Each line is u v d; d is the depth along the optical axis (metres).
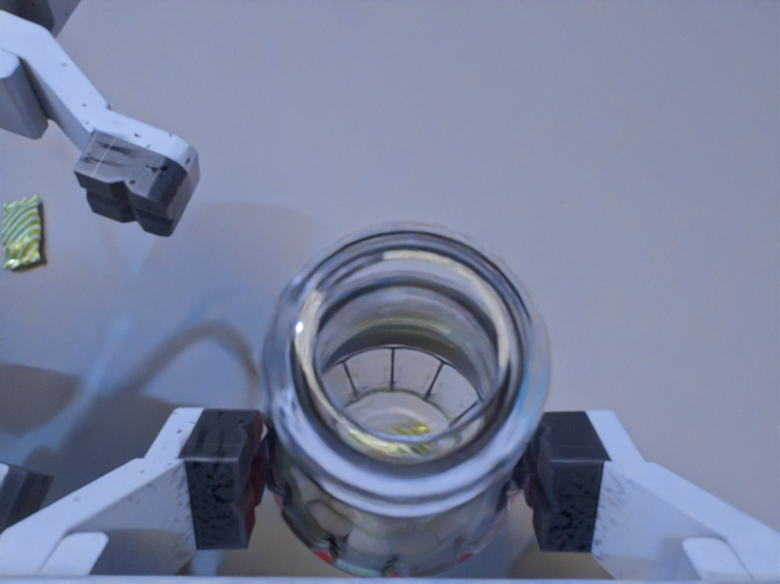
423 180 0.352
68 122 0.124
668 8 0.384
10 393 0.325
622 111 0.358
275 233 0.348
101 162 0.115
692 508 0.083
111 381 0.322
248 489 0.104
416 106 0.372
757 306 0.308
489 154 0.355
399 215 0.345
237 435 0.101
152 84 0.397
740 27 0.374
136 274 0.345
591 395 0.298
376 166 0.359
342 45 0.396
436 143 0.361
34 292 0.347
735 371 0.296
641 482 0.088
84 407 0.318
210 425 0.103
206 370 0.320
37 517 0.081
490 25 0.391
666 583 0.062
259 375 0.317
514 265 0.327
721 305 0.309
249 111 0.382
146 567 0.091
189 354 0.324
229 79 0.393
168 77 0.398
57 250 0.356
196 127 0.381
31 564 0.073
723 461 0.282
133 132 0.118
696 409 0.291
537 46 0.382
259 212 0.354
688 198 0.333
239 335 0.326
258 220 0.352
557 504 0.097
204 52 0.404
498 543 0.277
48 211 0.367
